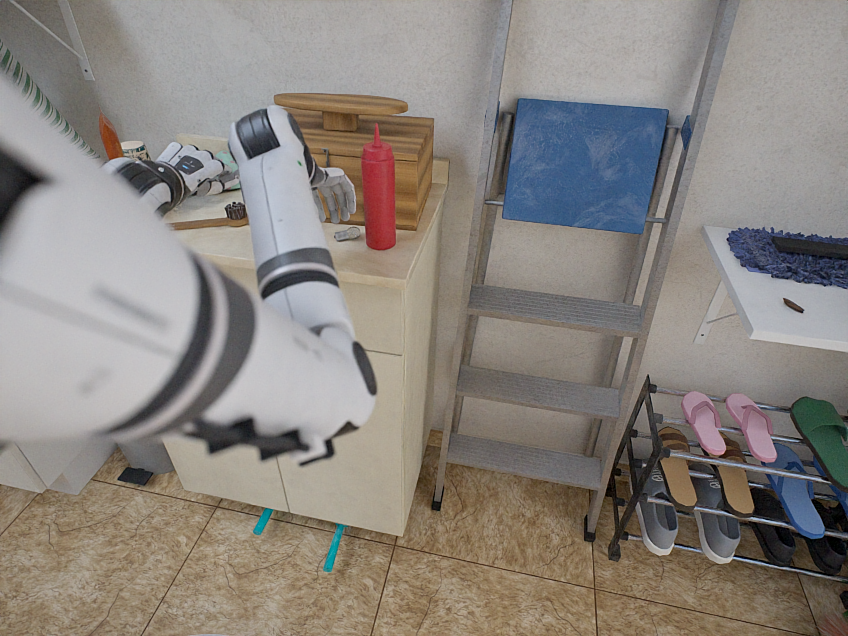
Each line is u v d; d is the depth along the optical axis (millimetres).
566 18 912
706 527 1300
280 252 477
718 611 1288
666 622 1265
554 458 1362
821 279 902
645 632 1246
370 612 1271
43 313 136
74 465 1485
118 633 1223
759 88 913
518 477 1589
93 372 160
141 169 597
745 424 1158
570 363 1368
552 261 1201
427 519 1471
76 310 145
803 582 1349
